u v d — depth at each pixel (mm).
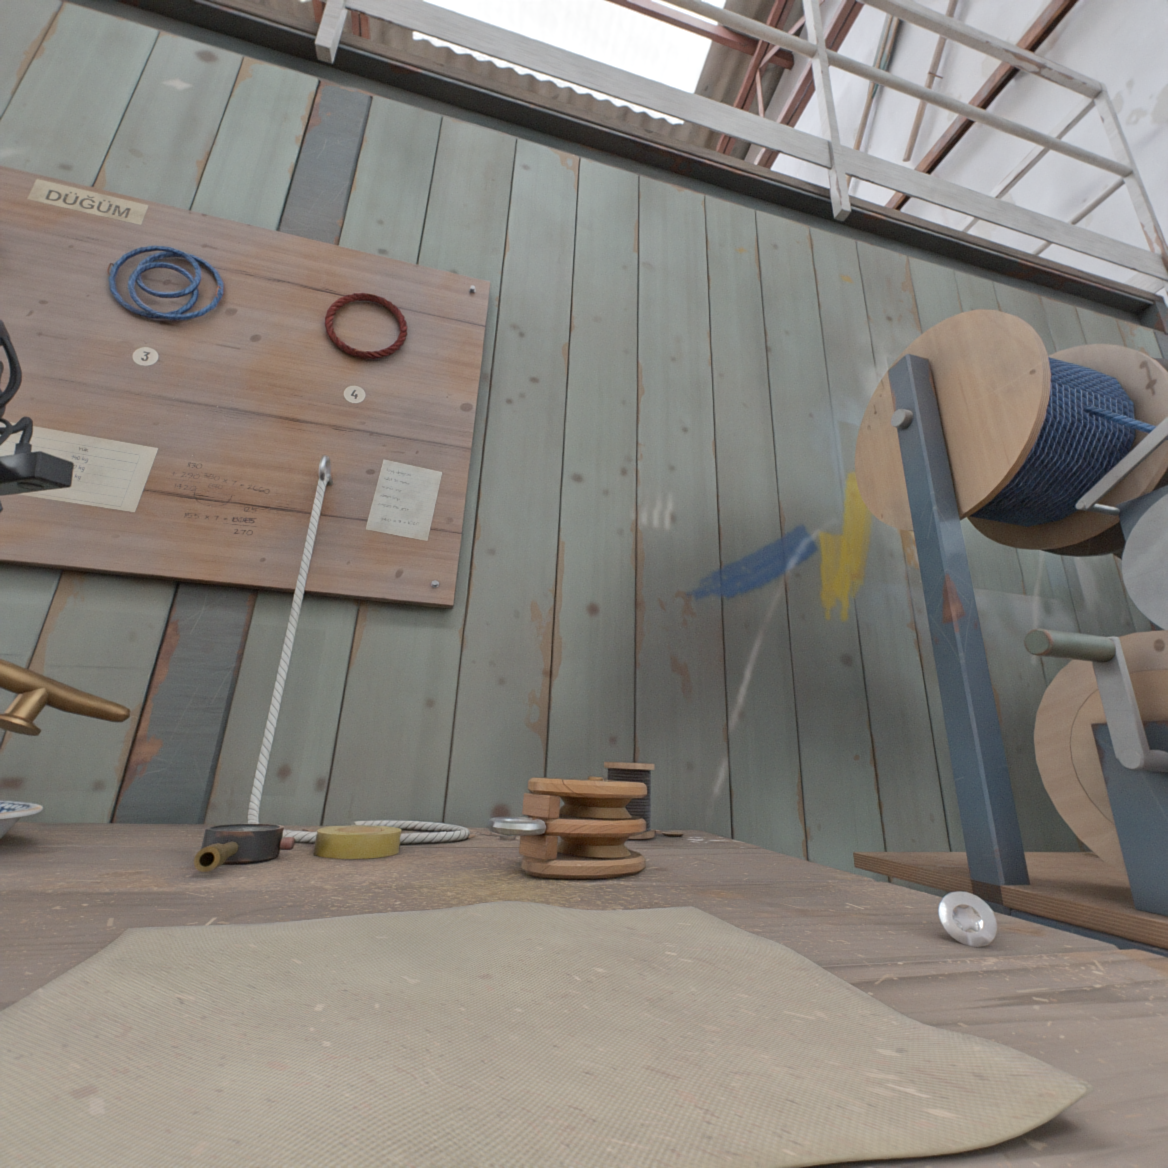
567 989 205
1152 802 476
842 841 876
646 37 4564
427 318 943
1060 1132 137
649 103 1241
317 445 828
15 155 862
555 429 966
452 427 894
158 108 954
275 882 367
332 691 752
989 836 585
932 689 1008
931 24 1706
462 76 1167
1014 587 1137
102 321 800
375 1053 147
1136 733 460
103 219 847
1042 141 1664
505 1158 115
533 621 853
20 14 939
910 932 310
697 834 728
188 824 630
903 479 810
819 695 943
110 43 967
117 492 738
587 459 965
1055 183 2313
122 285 824
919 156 3087
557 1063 156
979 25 2787
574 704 832
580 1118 132
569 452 960
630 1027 179
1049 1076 144
